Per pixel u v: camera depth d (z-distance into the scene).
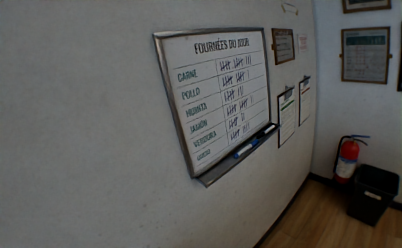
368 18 0.785
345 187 1.118
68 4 0.250
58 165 0.282
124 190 0.387
